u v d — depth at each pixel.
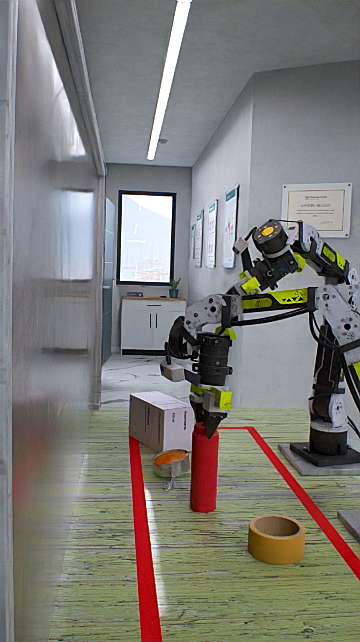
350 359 0.976
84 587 0.811
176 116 5.082
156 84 4.201
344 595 0.810
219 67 3.795
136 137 5.964
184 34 3.179
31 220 0.508
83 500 1.121
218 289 5.169
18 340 0.459
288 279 3.857
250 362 4.027
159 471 1.258
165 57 3.547
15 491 0.457
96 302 1.828
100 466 1.319
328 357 1.367
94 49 3.540
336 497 1.178
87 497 1.137
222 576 0.856
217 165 5.404
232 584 0.834
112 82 4.184
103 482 1.221
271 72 3.805
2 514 0.322
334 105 3.630
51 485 0.708
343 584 0.840
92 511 1.072
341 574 0.869
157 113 4.879
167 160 7.190
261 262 1.184
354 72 3.556
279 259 1.176
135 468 1.314
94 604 0.770
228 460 1.394
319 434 1.367
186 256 7.729
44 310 0.611
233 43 3.374
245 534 0.999
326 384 1.363
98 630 0.713
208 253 5.713
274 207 3.866
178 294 7.770
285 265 1.176
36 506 0.578
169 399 1.514
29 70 0.468
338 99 3.615
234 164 4.522
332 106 3.636
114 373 6.243
